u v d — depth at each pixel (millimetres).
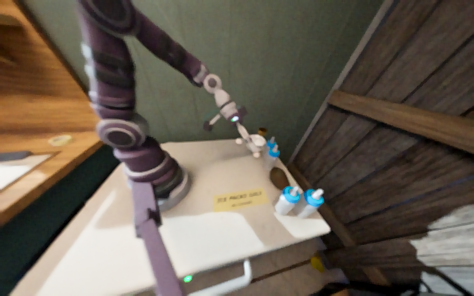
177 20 383
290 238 297
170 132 657
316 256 862
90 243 262
